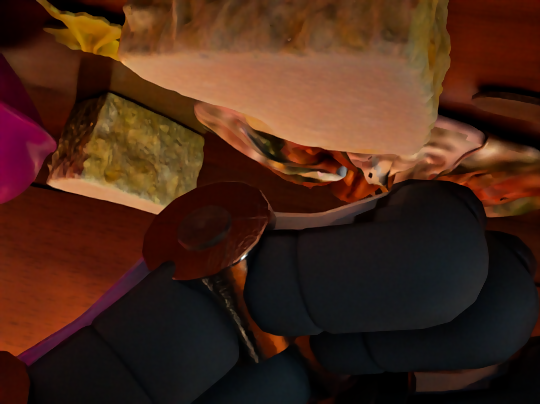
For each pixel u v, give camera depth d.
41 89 0.383
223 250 0.119
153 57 0.152
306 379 0.139
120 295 0.122
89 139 0.351
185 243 0.122
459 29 0.211
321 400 0.143
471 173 0.302
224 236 0.121
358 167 0.310
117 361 0.116
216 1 0.145
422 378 0.143
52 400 0.114
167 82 0.165
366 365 0.134
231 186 0.127
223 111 0.311
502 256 0.128
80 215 0.498
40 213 0.504
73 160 0.360
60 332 0.122
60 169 0.370
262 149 0.318
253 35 0.138
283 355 0.135
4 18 0.287
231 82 0.156
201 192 0.128
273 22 0.137
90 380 0.115
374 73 0.133
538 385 0.131
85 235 0.496
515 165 0.291
